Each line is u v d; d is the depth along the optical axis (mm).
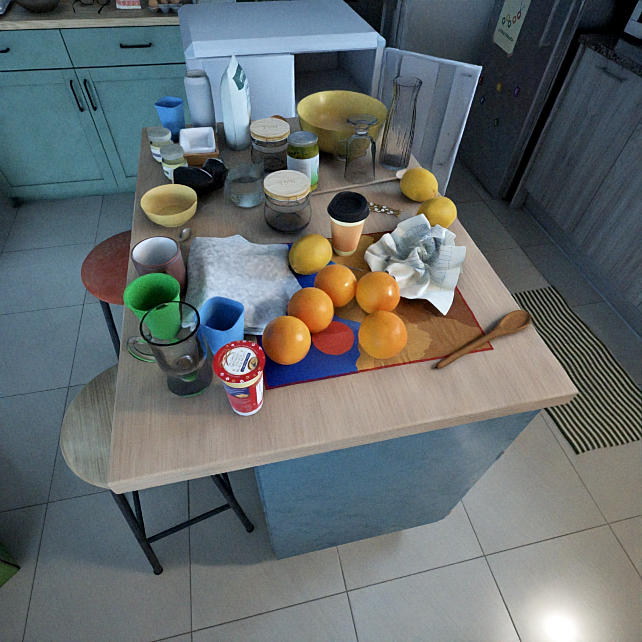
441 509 1190
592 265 2132
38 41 1857
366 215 803
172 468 585
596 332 1953
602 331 1958
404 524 1232
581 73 1954
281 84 1644
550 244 2359
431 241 833
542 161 2275
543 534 1384
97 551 1312
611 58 1755
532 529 1393
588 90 1931
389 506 1043
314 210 983
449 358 707
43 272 2091
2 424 1571
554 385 693
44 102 2044
